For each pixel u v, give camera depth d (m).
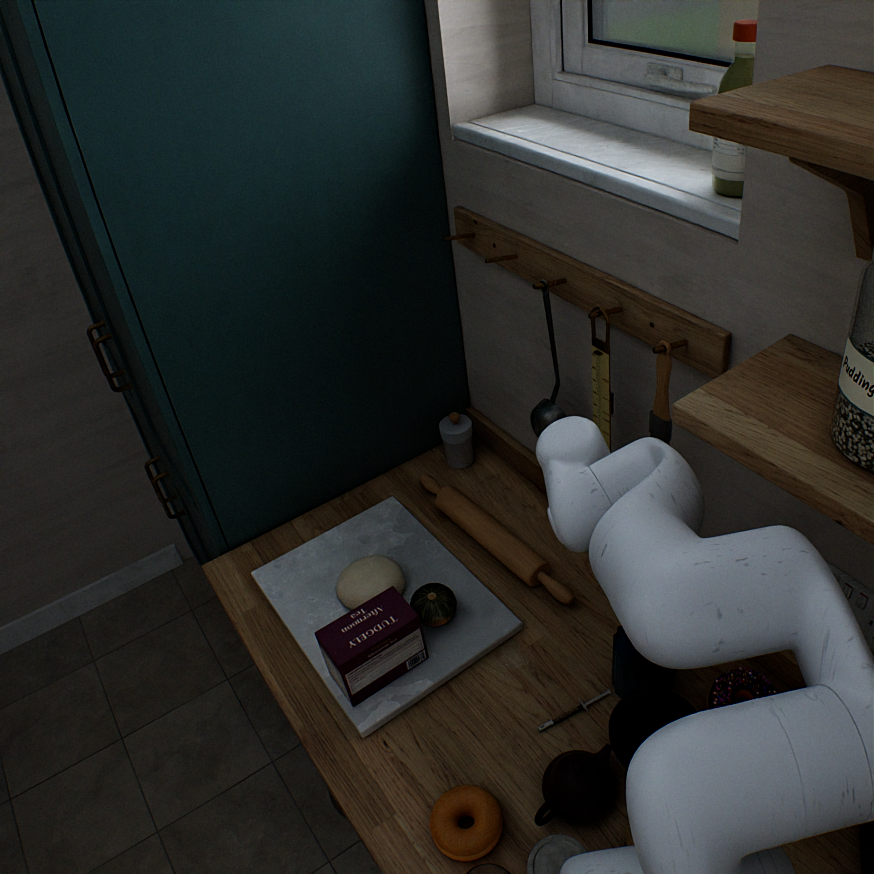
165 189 1.051
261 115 1.094
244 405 1.280
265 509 1.398
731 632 0.469
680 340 0.975
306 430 1.383
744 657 0.486
